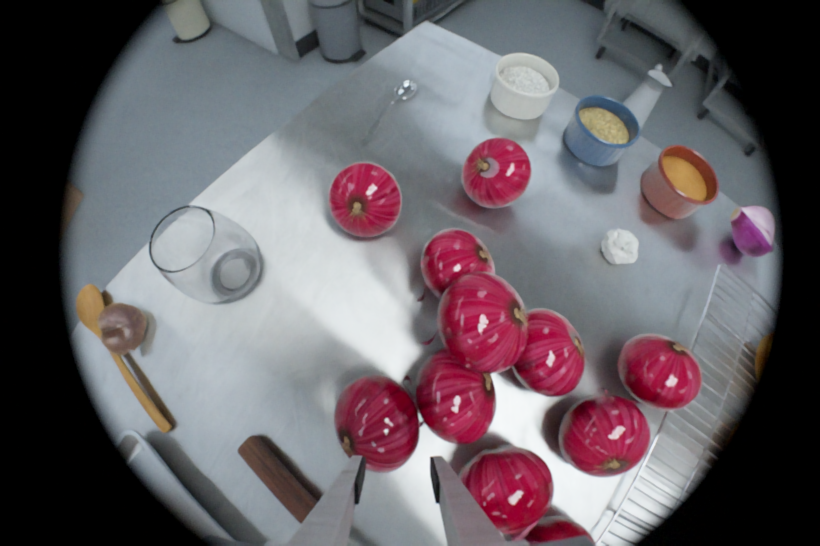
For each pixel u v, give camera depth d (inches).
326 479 11.01
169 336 12.75
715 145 65.71
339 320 13.32
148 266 13.94
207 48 73.29
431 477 6.14
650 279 14.42
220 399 11.91
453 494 4.82
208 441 11.26
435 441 11.66
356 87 18.63
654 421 11.97
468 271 11.34
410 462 11.35
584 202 15.95
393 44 20.36
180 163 58.86
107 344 11.11
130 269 13.84
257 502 10.53
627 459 9.20
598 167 16.87
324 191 15.74
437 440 11.68
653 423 11.94
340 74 69.02
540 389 10.45
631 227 15.48
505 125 17.77
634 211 15.86
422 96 18.46
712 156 64.22
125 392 11.69
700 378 10.11
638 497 10.79
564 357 10.19
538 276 14.33
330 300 13.64
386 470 9.33
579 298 13.98
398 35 75.19
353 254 14.49
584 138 15.79
